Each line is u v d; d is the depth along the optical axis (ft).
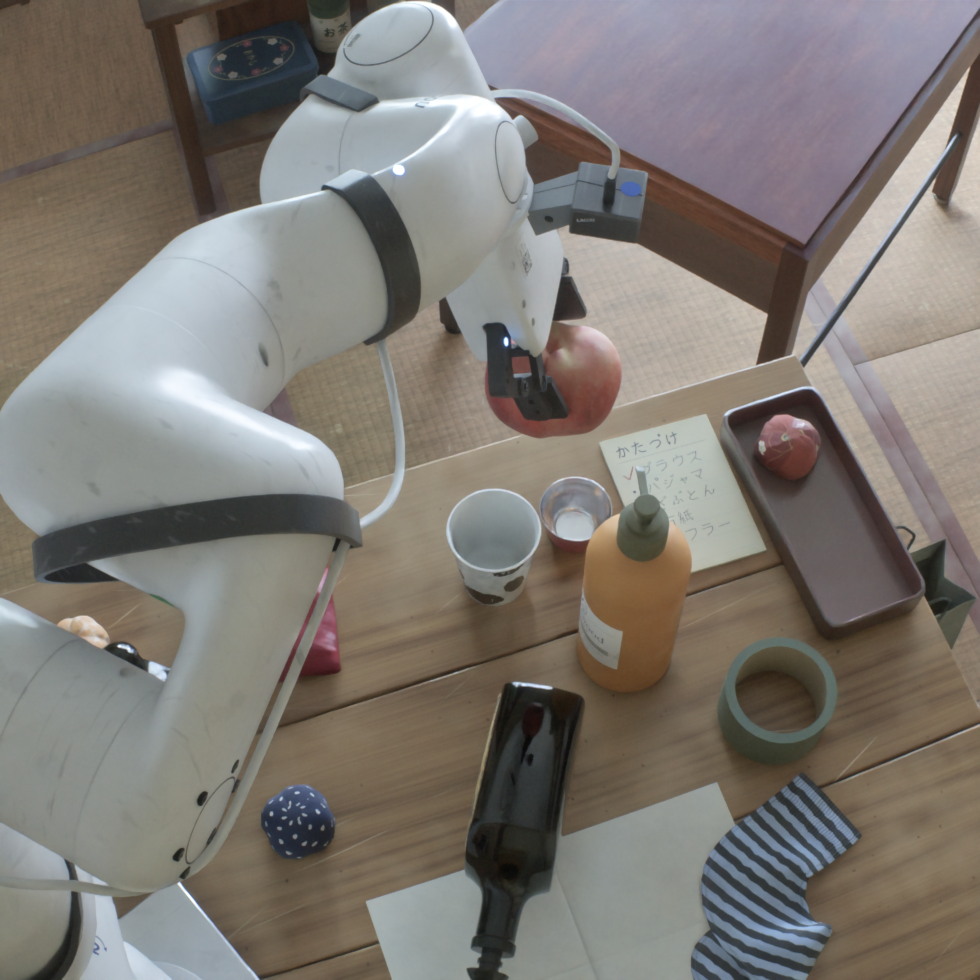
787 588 4.026
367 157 2.336
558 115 5.547
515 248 2.848
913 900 3.565
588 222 2.755
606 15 5.855
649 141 5.475
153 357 1.826
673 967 3.496
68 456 1.733
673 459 4.222
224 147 7.354
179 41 8.482
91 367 1.785
